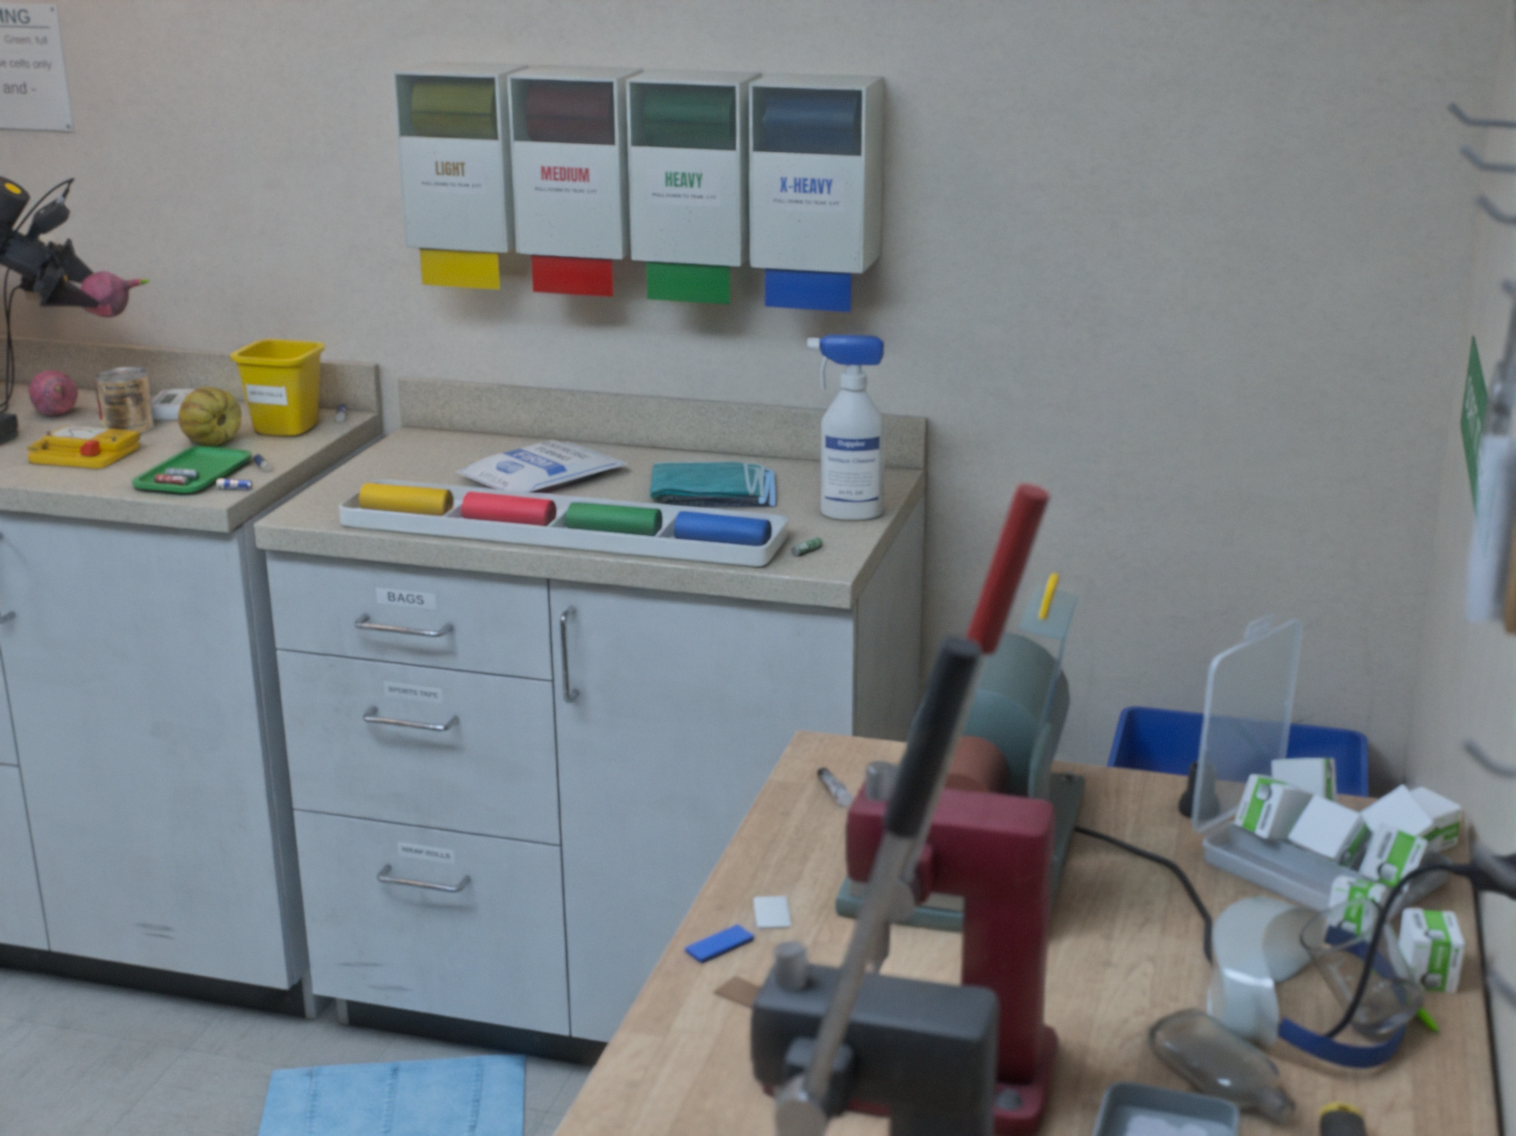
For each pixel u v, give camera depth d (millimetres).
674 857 2788
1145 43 2672
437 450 3054
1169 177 2728
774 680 2640
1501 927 1657
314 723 2872
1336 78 2622
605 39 2872
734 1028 1618
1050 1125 1498
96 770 3016
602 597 2665
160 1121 2932
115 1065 3062
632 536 2613
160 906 3082
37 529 2879
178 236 3183
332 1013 3191
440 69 2866
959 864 1447
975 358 2898
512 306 3069
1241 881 1834
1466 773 2057
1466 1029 1613
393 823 2903
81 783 3034
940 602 3057
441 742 2824
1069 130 2741
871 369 2948
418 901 2941
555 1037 3055
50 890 3133
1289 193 2693
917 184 2827
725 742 2696
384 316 3135
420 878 2924
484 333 3099
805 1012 1218
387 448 3064
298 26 2994
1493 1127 1494
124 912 3107
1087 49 2695
